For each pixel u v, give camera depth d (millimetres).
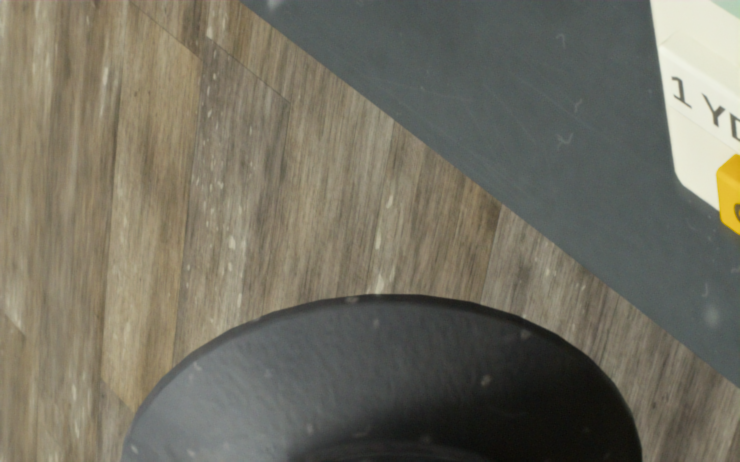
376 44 510
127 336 2702
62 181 2732
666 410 1825
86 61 2573
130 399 2751
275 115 2233
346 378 79
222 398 80
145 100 2471
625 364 1855
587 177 457
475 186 1968
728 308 430
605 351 1874
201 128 2376
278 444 79
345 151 2138
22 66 2736
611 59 439
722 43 295
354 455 78
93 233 2697
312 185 2211
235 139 2319
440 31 487
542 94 462
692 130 324
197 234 2458
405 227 2087
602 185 454
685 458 1821
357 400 79
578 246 467
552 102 460
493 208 1954
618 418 83
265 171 2284
